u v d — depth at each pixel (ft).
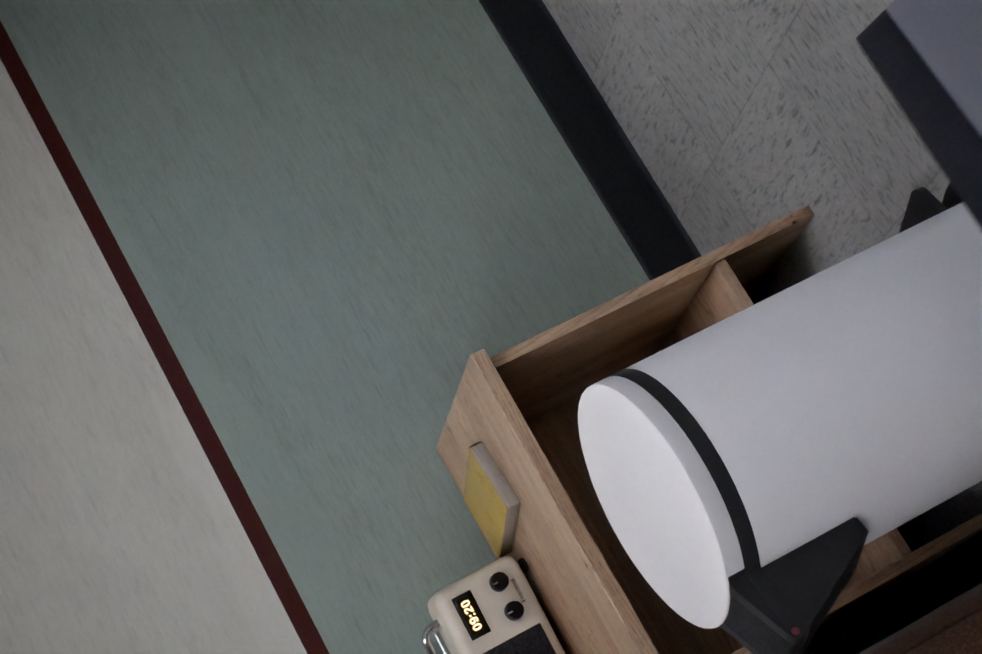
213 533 8.588
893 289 6.268
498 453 7.897
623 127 9.757
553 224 9.525
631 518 6.390
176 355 8.915
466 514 8.814
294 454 8.804
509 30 9.941
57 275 8.989
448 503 8.823
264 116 9.520
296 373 8.973
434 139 9.620
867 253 6.555
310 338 9.058
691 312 8.553
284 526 8.653
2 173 9.163
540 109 9.794
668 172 9.478
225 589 8.490
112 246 9.095
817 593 5.897
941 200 7.258
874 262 6.435
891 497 6.132
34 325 8.867
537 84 9.831
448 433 8.546
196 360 8.921
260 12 9.768
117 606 8.384
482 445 8.049
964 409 6.152
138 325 8.948
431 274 9.301
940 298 6.232
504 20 9.962
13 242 9.024
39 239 9.051
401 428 8.941
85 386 8.782
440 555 8.712
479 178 9.568
